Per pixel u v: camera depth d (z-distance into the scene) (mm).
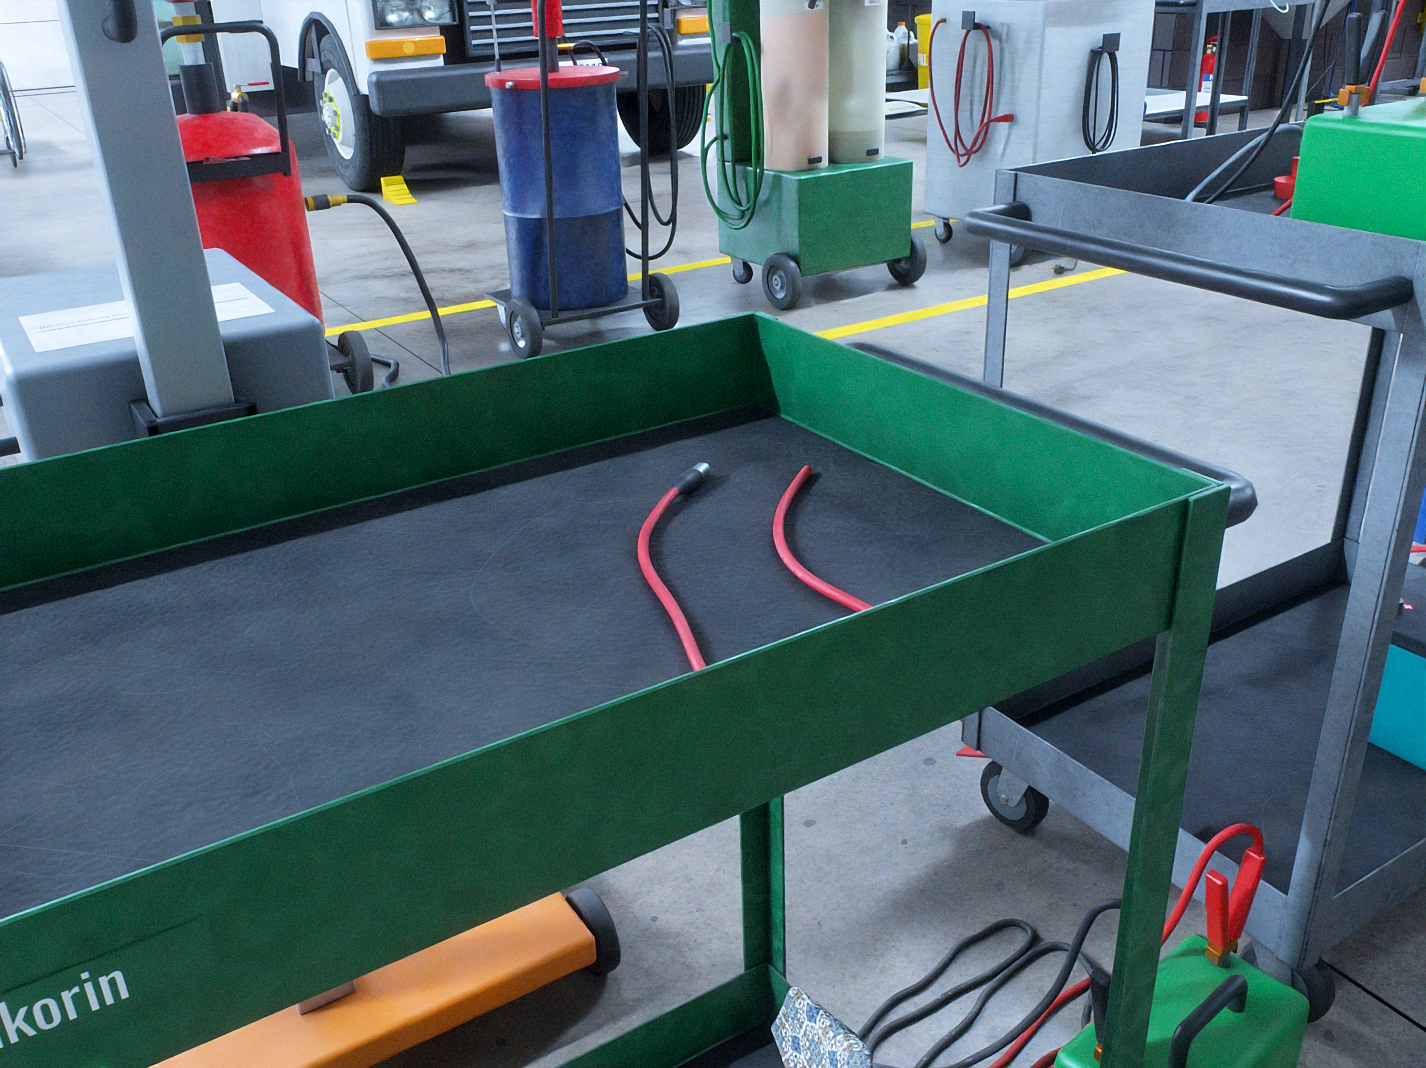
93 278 1302
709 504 798
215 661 641
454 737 572
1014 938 1507
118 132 938
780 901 1158
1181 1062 1113
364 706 598
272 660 640
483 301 4298
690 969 1479
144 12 920
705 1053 1202
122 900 386
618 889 1609
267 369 1117
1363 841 1443
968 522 760
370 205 3385
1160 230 1191
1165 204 1179
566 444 892
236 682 622
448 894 453
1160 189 1487
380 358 3676
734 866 1641
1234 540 2450
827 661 517
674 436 909
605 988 1457
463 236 5281
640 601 684
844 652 521
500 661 632
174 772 555
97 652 654
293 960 427
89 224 5819
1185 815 1496
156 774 554
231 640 660
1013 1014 1401
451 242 5182
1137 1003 758
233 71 6876
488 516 793
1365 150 1046
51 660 648
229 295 1214
